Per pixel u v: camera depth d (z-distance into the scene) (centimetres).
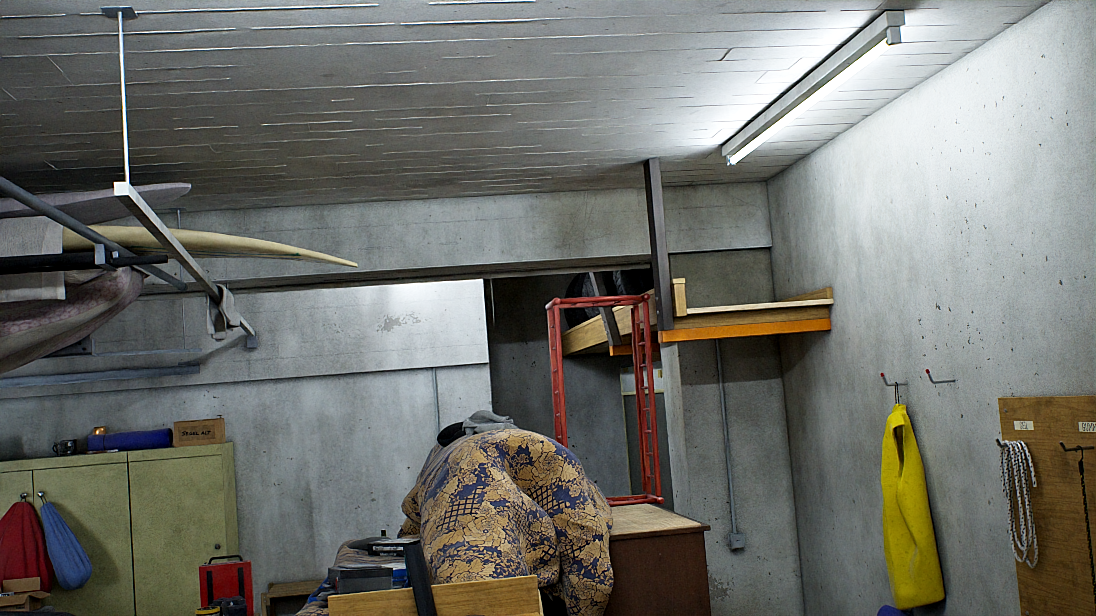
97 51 276.9
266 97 328.4
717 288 528.9
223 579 468.7
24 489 601.8
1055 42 296.1
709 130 417.4
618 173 485.4
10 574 582.2
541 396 791.2
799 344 503.2
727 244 527.4
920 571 378.0
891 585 393.2
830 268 461.4
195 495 614.1
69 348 425.8
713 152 457.0
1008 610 339.5
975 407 351.4
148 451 612.8
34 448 646.5
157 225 282.2
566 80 336.1
